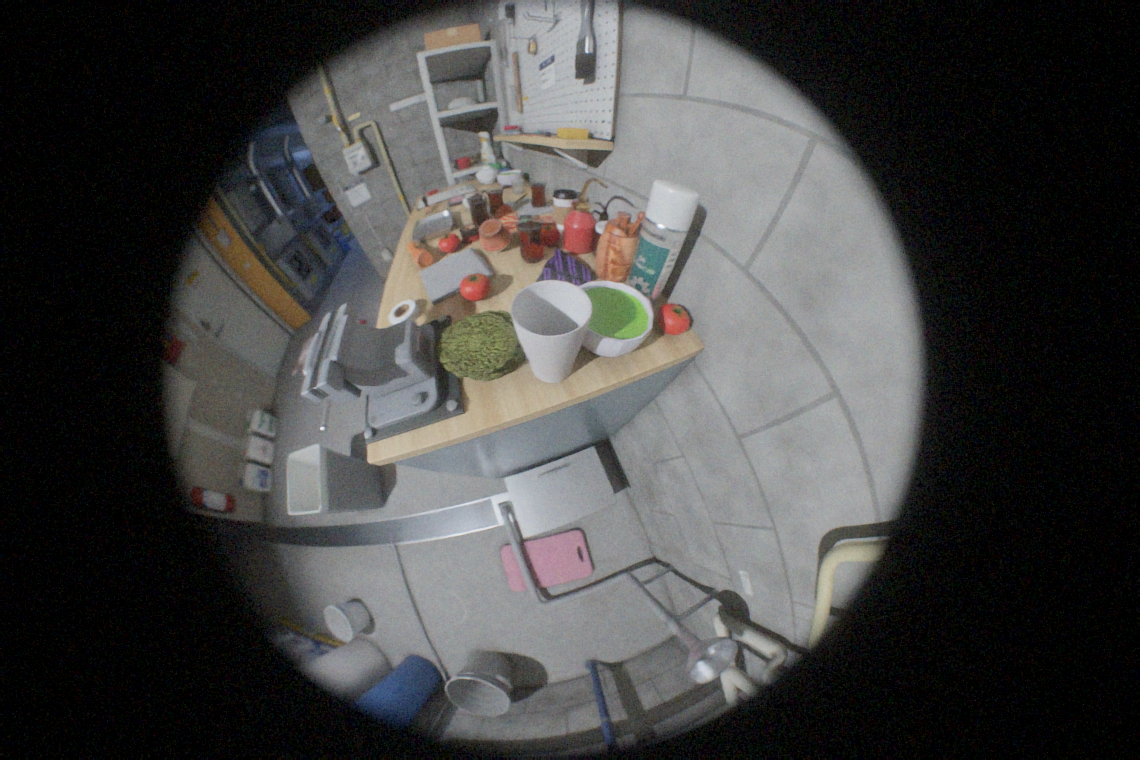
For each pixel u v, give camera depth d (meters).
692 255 0.280
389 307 0.408
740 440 0.285
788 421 0.188
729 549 0.312
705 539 0.404
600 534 0.856
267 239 0.938
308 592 0.518
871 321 0.059
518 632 0.613
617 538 0.839
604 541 0.838
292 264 1.384
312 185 1.975
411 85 0.541
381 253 1.626
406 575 0.735
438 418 0.277
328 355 0.185
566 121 0.340
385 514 0.892
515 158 0.840
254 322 1.088
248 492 0.657
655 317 0.357
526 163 0.745
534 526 0.727
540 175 0.678
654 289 0.302
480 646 0.558
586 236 0.414
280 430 1.107
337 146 0.660
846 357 0.097
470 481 1.000
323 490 0.558
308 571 0.607
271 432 1.036
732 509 0.311
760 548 0.224
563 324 0.280
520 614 0.667
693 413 0.403
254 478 0.708
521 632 0.613
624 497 0.934
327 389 0.177
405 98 0.615
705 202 0.208
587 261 0.441
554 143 0.310
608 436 0.913
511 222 0.511
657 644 0.509
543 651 0.551
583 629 0.612
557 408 0.304
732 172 0.144
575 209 0.378
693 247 0.271
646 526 0.806
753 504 0.256
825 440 0.130
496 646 0.563
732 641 0.140
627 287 0.299
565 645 0.567
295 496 0.540
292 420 1.157
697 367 0.360
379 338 0.254
